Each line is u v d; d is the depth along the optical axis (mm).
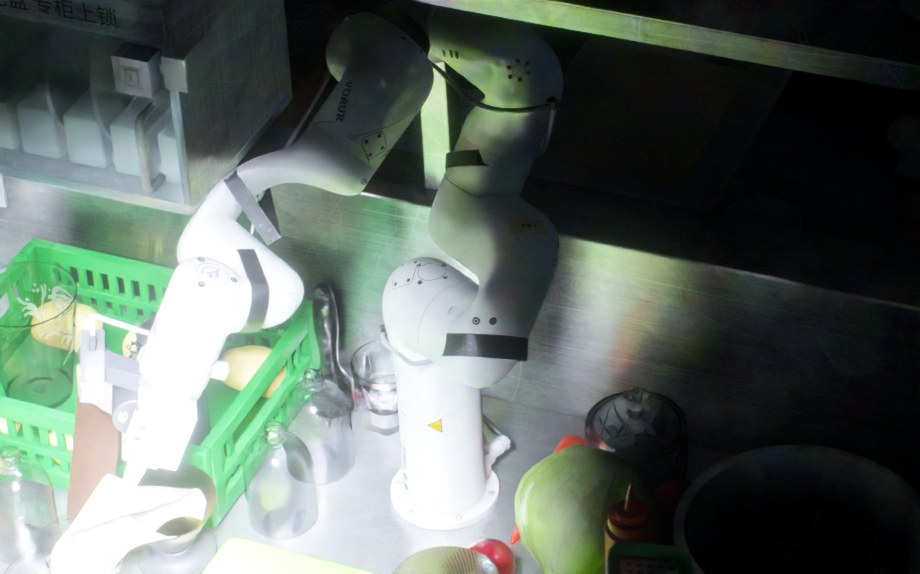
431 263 2828
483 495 2980
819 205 3434
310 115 3662
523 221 2724
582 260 2964
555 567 2802
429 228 2807
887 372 2882
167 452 2721
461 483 2935
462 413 2880
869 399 2913
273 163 2689
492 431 3088
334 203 3065
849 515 2894
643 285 2950
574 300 3003
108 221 3231
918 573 2724
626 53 3713
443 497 2941
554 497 2776
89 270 3294
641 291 2956
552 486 2786
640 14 2576
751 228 2949
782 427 2987
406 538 2942
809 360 2916
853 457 2877
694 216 2973
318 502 2998
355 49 2693
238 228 2724
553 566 2800
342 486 3019
